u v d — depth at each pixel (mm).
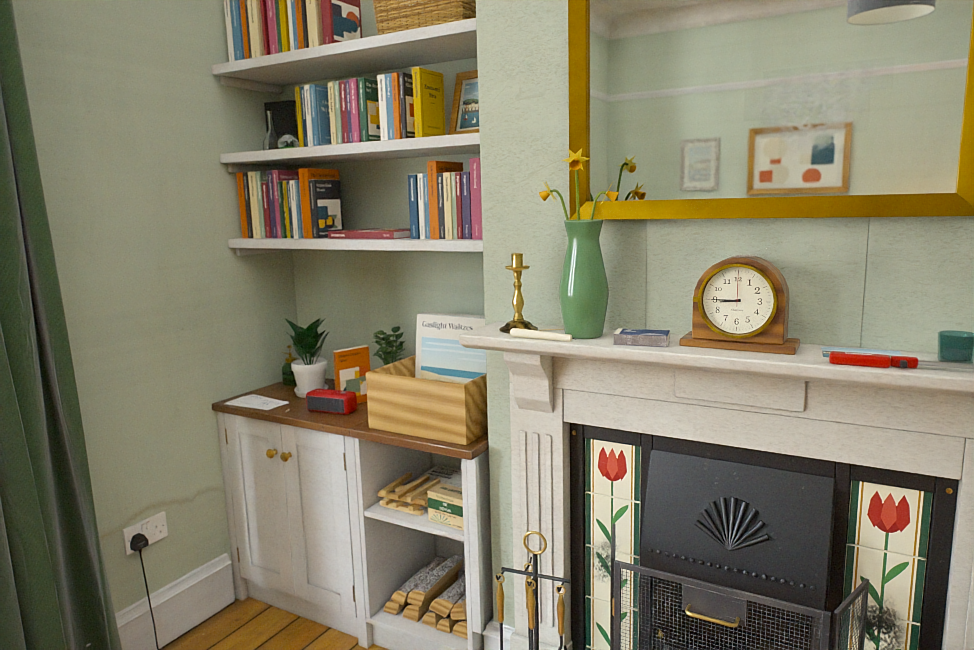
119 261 2107
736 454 1596
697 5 1484
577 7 1599
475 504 1947
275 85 2571
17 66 1679
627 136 1608
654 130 1575
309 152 2190
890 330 1423
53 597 1833
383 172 2440
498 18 1738
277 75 2392
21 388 1755
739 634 1959
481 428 2019
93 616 2071
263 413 2304
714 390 1543
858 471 1472
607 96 1616
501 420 1940
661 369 1604
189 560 2399
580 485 1815
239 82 2427
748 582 1540
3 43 1658
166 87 2206
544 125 1725
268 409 2339
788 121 1435
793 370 1340
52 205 1925
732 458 1602
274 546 2433
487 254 1871
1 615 1727
